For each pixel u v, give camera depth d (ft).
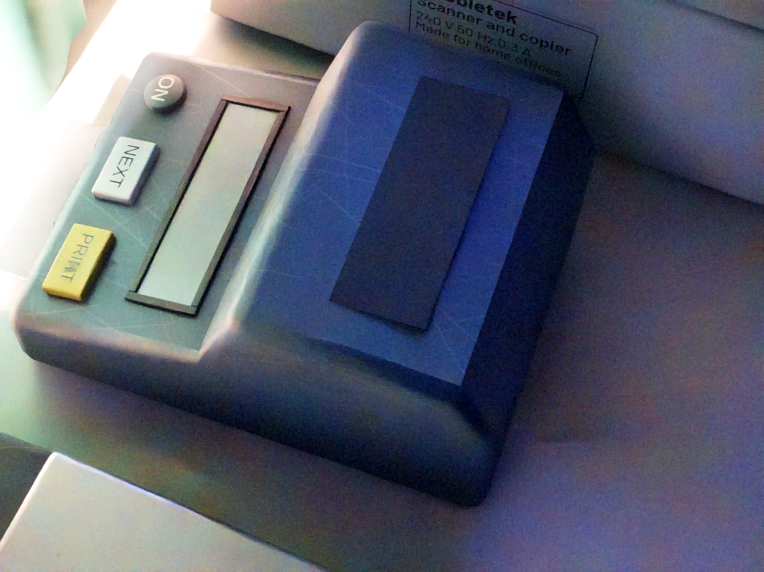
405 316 1.371
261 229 1.451
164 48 1.869
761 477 1.615
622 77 1.640
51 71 1.797
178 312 1.518
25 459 1.519
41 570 1.423
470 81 1.496
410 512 1.587
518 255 1.430
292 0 1.766
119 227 1.591
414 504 1.592
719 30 1.517
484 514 1.588
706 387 1.664
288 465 1.610
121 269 1.561
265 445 1.620
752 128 1.626
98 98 1.831
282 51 1.871
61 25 1.810
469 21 1.661
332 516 1.584
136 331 1.517
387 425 1.436
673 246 1.749
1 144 1.796
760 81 1.555
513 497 1.598
